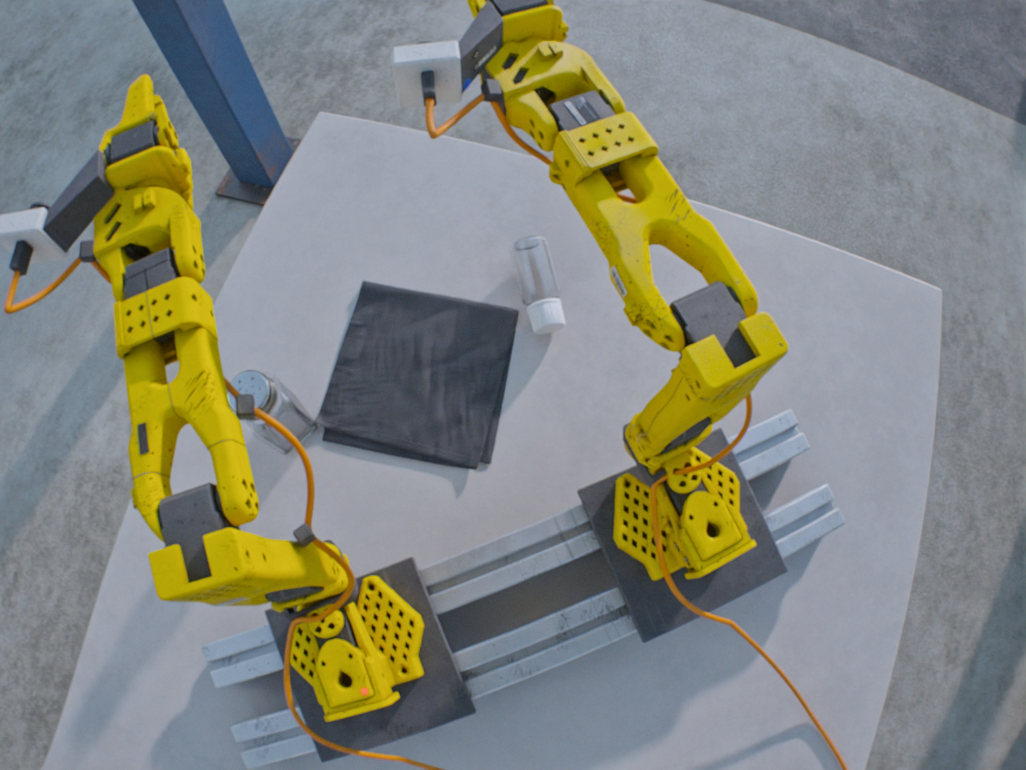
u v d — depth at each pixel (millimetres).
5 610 1226
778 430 545
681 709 507
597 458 581
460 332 616
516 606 539
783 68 1718
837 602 532
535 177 678
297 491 573
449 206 668
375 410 592
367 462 581
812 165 1596
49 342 1454
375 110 1660
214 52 1134
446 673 479
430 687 475
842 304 628
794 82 1699
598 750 497
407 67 317
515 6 350
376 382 601
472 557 514
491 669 491
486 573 517
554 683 517
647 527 497
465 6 1799
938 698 1152
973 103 1708
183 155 359
